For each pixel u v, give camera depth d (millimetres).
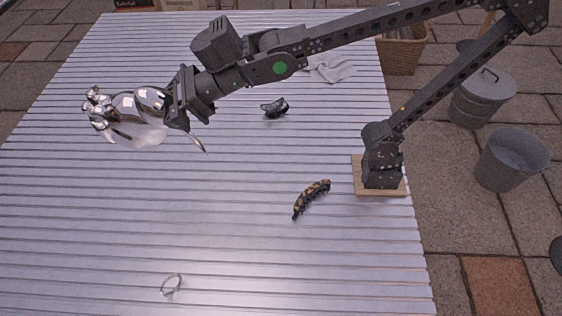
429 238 1555
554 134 1931
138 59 1289
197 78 551
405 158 1861
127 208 864
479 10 2863
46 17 3094
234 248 785
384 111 1053
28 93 2368
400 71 2286
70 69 1268
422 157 1861
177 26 1435
